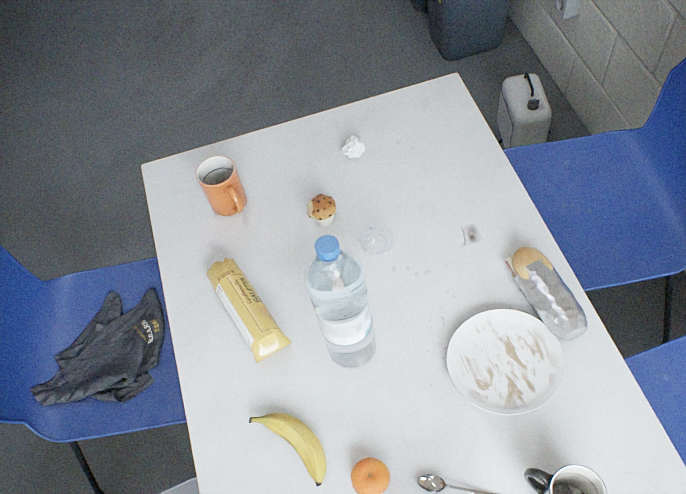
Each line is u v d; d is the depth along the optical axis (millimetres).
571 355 1043
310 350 1092
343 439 1010
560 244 1476
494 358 1047
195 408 1059
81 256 2168
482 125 1306
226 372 1086
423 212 1212
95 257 2160
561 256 1137
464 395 1006
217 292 1116
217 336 1122
